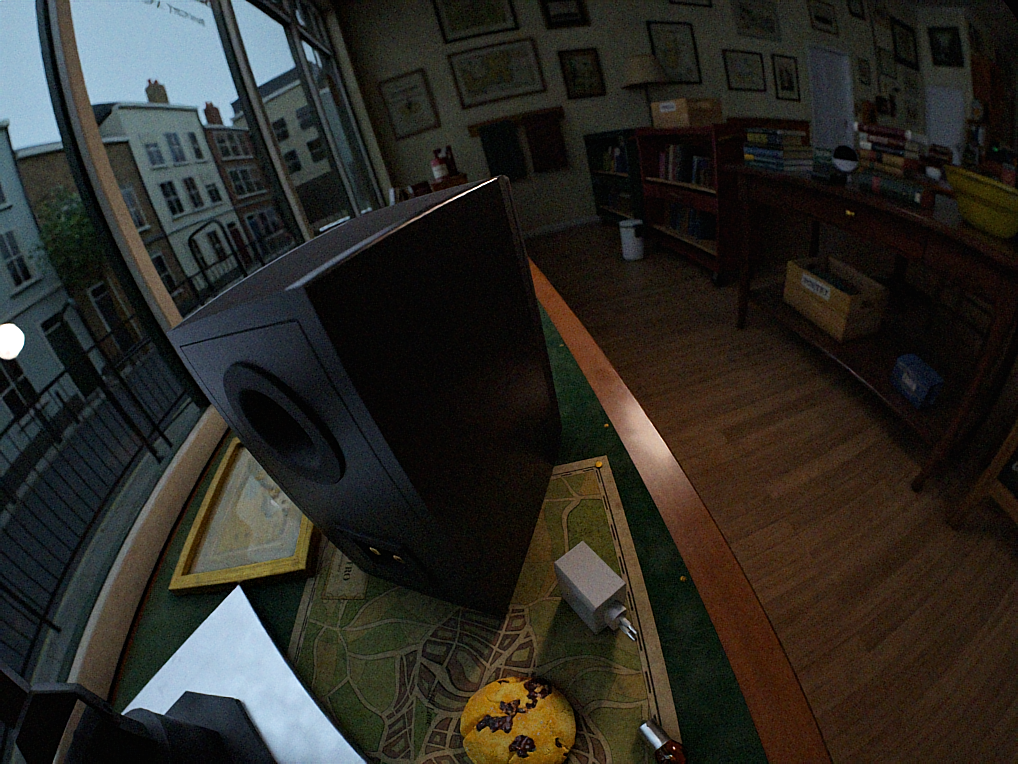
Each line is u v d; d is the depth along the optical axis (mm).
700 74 2601
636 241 2361
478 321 231
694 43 2395
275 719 218
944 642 318
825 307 1036
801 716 143
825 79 2489
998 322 305
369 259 140
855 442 864
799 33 2129
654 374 1433
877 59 2029
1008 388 602
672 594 260
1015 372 611
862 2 1538
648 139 2049
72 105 262
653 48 2461
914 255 522
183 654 273
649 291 2023
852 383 1043
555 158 3056
